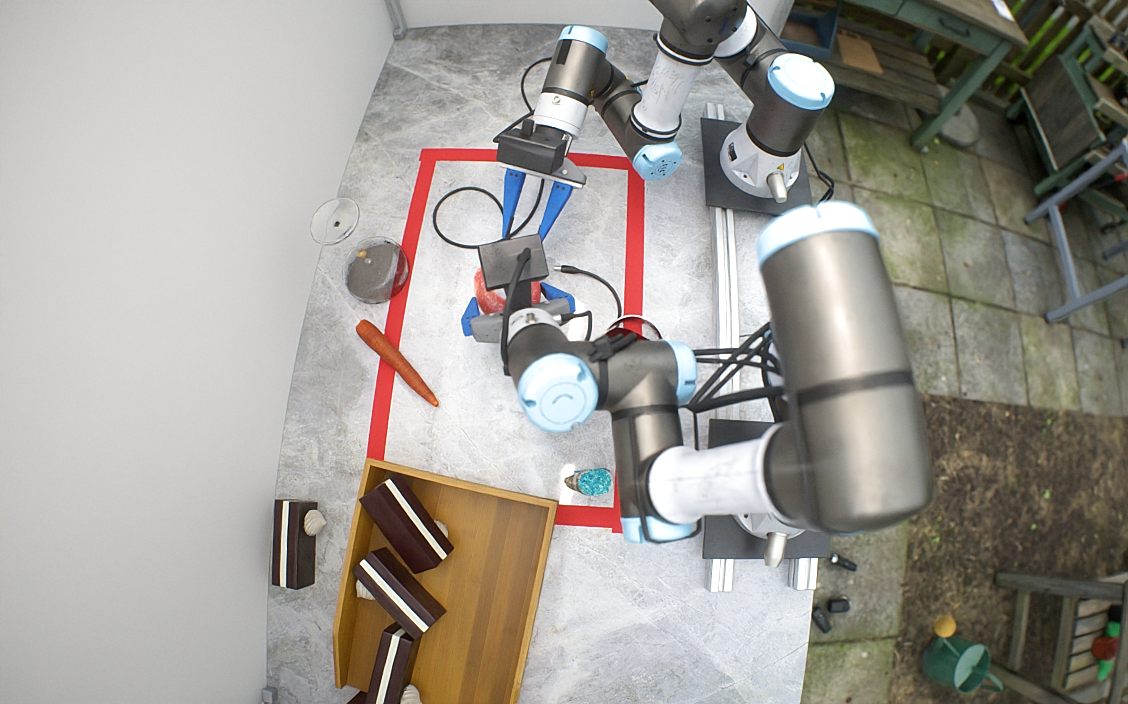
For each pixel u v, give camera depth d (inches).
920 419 8.28
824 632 53.88
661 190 29.10
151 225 14.32
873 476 7.96
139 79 11.77
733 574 23.82
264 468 23.73
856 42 65.44
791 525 19.04
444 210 28.84
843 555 56.92
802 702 52.20
